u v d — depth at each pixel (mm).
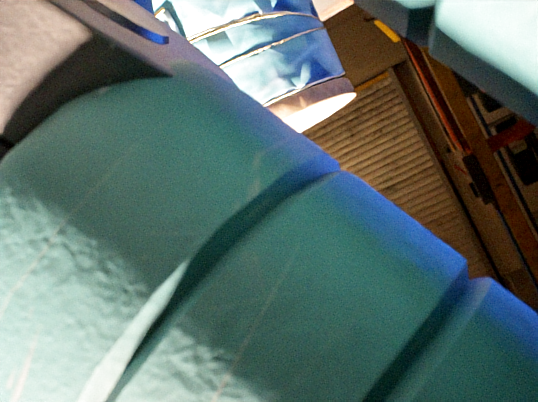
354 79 6952
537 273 3887
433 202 7439
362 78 7183
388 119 7470
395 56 6741
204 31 209
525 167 6433
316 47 220
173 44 52
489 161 3888
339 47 4856
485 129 6589
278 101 209
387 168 7540
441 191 7402
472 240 7337
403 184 7510
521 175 6490
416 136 7404
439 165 7341
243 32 209
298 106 210
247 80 209
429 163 7400
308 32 220
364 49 5453
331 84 219
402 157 7480
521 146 6391
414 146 7424
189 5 209
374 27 4754
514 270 7339
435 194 7426
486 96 6475
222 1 209
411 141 7427
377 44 5518
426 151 7397
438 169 7349
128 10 50
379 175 7583
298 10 221
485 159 3893
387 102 7451
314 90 214
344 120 7614
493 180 3894
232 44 209
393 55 6602
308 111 219
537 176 6523
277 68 210
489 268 7321
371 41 5247
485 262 7326
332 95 217
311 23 224
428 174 7422
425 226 7497
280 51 211
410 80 7416
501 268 7381
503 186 3882
